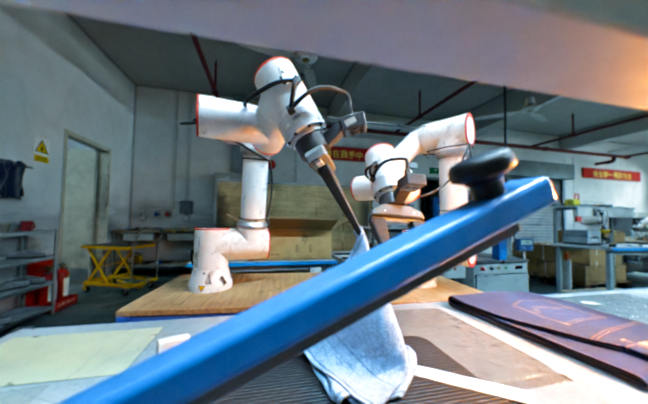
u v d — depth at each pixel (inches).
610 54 4.66
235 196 108.53
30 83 101.61
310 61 103.56
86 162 149.71
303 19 3.96
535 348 19.23
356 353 15.43
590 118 227.79
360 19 3.94
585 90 5.94
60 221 118.25
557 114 220.57
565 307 25.02
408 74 163.88
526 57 4.78
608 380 15.46
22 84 98.29
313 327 5.97
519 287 89.95
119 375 5.89
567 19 3.88
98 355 17.17
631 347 17.00
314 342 6.36
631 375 15.14
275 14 3.87
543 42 4.38
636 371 15.18
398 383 13.88
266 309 6.23
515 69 5.17
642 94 6.07
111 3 3.72
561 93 6.09
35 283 94.62
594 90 5.93
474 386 14.41
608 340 17.99
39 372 15.22
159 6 3.76
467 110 215.69
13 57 94.54
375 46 4.55
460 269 85.02
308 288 6.49
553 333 20.18
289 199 113.73
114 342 18.96
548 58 4.80
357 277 6.29
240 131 19.33
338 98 186.14
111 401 5.05
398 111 220.04
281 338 5.80
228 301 29.37
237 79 173.34
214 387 5.51
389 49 4.62
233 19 3.99
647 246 108.51
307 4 3.68
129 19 4.02
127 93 172.74
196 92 192.09
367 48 4.61
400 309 27.10
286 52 98.32
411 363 15.86
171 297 30.46
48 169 111.10
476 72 5.29
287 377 14.98
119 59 153.33
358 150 219.35
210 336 5.98
